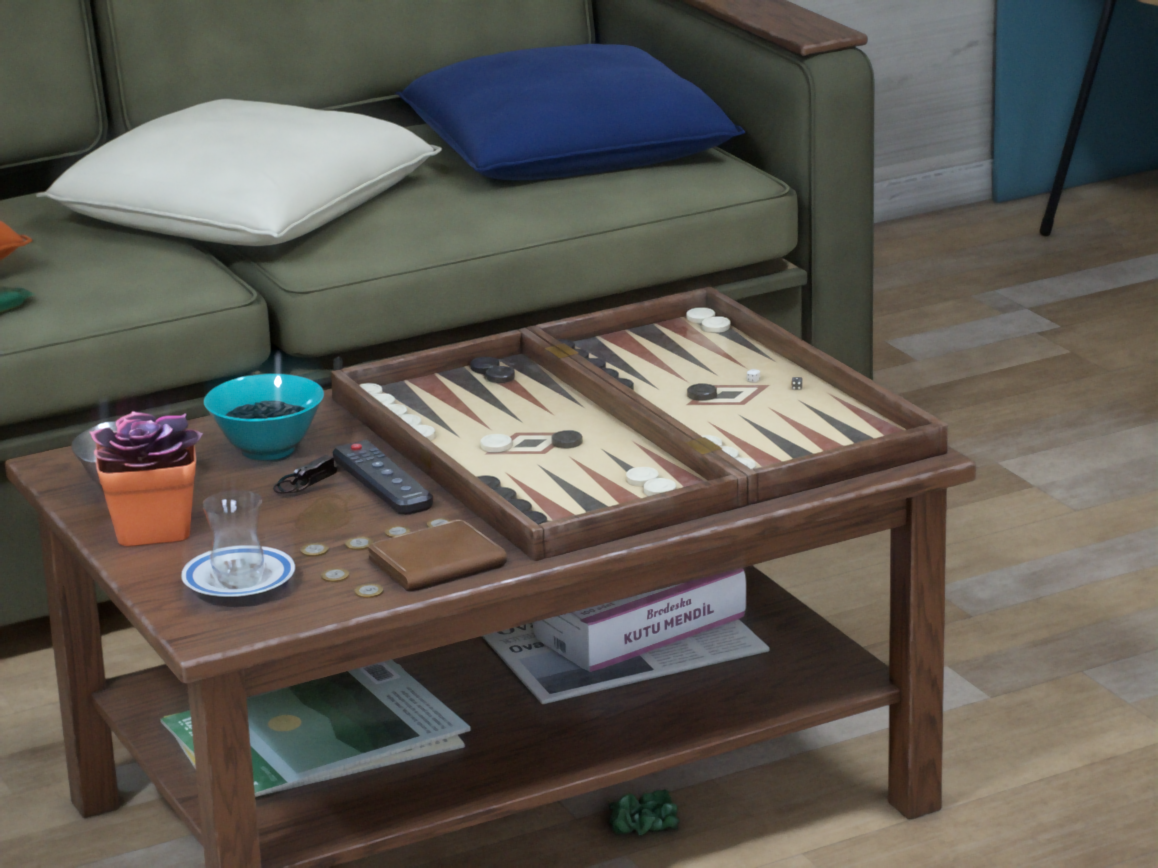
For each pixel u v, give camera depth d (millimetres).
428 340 3880
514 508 3024
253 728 3237
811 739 3511
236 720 2884
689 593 3386
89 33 4147
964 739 3498
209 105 4019
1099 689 3599
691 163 4073
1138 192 5266
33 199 4031
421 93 4185
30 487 3200
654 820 3317
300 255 3803
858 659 3358
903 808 3340
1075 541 3977
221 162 3811
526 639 3417
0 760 3530
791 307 4103
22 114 4093
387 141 3936
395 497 3105
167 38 4175
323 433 3305
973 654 3692
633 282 3934
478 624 2988
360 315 3762
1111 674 3633
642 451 3211
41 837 3365
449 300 3815
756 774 3440
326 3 4274
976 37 5142
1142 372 4507
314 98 4293
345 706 3276
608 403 3307
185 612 2910
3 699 3670
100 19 4157
